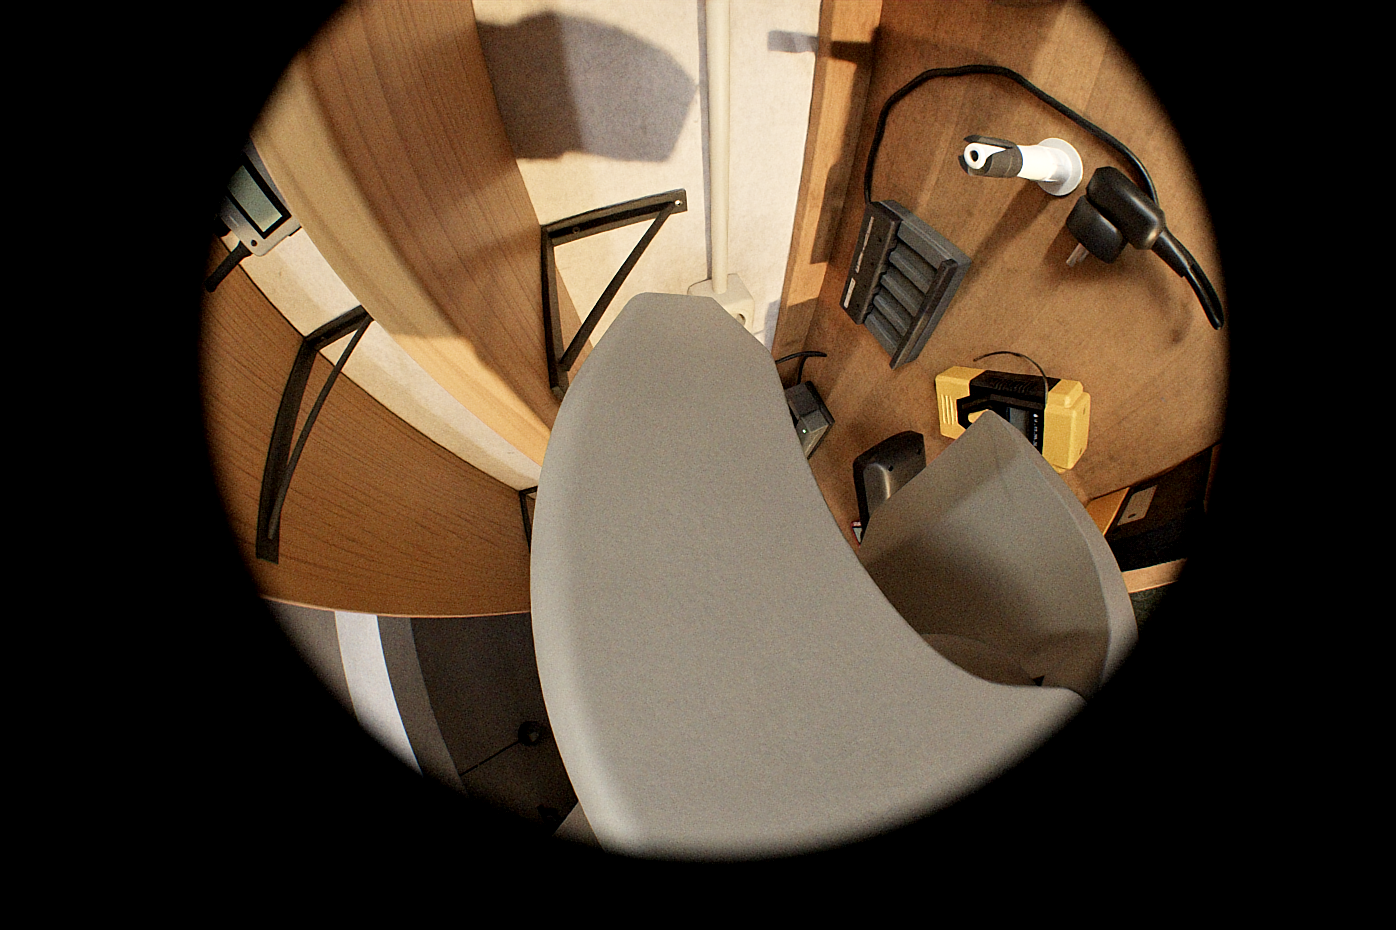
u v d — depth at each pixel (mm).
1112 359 121
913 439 314
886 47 191
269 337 148
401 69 53
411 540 278
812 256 388
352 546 187
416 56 60
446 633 851
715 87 198
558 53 160
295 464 135
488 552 430
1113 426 123
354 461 236
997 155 93
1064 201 126
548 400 158
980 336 228
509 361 121
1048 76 95
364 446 260
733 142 264
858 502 333
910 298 265
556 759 825
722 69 187
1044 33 79
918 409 326
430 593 263
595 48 167
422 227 72
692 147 257
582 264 308
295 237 141
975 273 215
